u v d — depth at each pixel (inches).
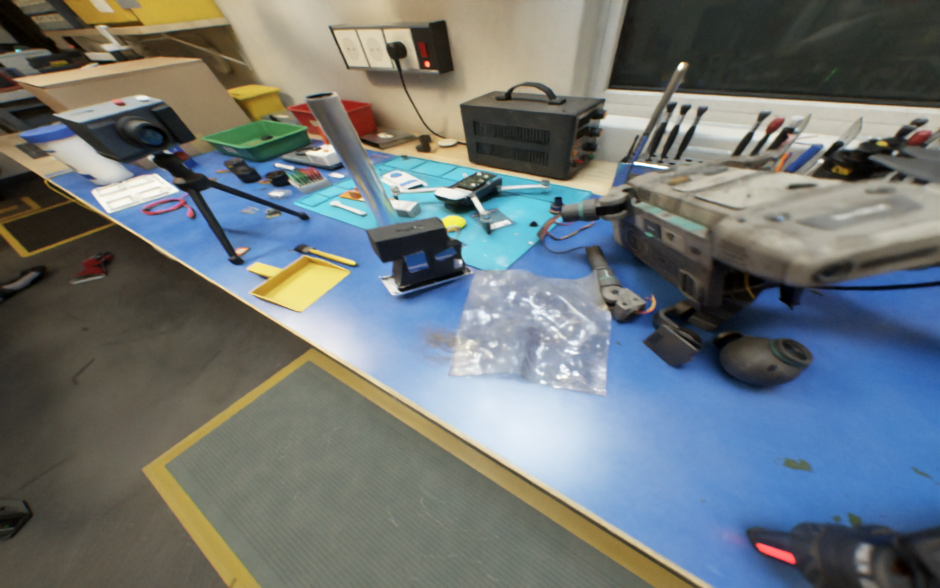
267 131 38.93
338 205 24.69
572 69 23.61
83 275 66.25
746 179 10.69
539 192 24.57
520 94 25.56
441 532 31.26
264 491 34.92
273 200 26.83
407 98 33.89
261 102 42.21
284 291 18.24
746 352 11.46
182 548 31.80
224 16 37.50
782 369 10.80
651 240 13.65
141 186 30.52
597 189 24.66
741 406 11.90
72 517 34.42
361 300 17.37
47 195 99.05
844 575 6.02
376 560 30.04
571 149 23.19
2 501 35.72
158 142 15.56
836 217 7.30
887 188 7.63
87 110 13.97
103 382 46.89
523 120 23.12
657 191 12.79
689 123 24.70
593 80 25.79
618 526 9.57
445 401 12.82
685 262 11.38
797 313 14.81
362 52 29.82
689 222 10.81
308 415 40.95
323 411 41.20
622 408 12.14
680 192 11.66
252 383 45.08
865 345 13.39
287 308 17.19
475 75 27.84
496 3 22.52
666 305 15.68
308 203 25.79
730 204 9.33
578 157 25.06
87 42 63.36
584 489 10.32
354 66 31.78
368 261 19.86
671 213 11.90
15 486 37.13
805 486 9.99
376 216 20.69
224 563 30.70
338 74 36.05
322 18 30.88
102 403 44.35
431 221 14.36
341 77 36.20
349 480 35.15
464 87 29.37
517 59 24.96
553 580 28.25
